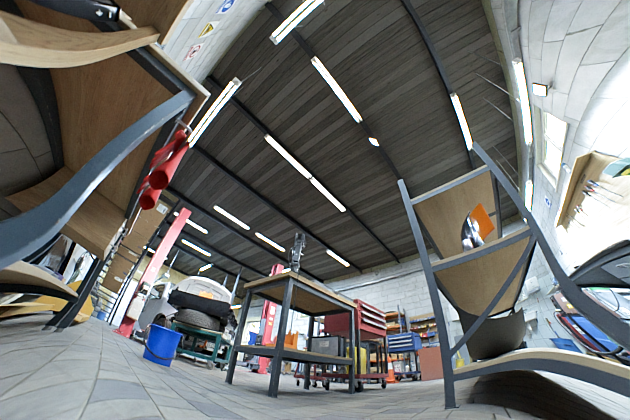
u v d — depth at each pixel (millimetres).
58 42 250
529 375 859
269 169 4449
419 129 3496
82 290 982
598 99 1315
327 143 3885
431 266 883
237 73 3041
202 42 1771
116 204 1118
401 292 6097
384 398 1017
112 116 672
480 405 442
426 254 928
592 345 2366
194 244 7283
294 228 5960
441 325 702
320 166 4290
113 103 630
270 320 4802
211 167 4515
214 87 3214
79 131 717
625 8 1112
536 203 3363
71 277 2256
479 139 3462
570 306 1976
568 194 1933
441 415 414
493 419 351
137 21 427
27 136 645
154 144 726
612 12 1142
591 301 400
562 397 577
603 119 1343
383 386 1773
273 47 2746
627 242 1098
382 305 6254
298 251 1763
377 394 1274
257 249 7066
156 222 5167
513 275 606
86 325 1373
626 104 1231
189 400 456
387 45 2601
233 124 3716
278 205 5282
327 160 4167
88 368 416
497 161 3687
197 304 2373
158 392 415
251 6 1949
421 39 2466
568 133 1671
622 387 345
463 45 2390
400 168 4154
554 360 388
